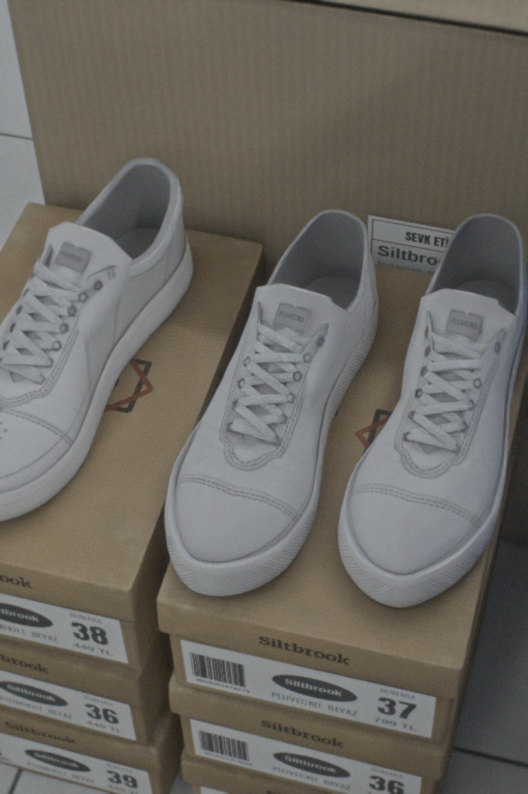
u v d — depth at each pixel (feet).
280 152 3.270
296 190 3.346
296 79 3.099
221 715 3.122
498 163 3.118
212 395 3.199
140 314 3.170
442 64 2.962
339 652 2.771
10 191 5.154
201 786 3.478
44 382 2.942
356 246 3.154
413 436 2.806
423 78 3.003
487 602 4.023
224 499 2.776
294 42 3.025
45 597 2.938
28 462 2.885
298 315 2.884
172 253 3.207
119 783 3.609
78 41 3.189
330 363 2.895
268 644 2.824
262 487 2.789
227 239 3.449
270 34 3.027
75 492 2.988
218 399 2.903
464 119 3.053
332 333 2.903
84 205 3.586
